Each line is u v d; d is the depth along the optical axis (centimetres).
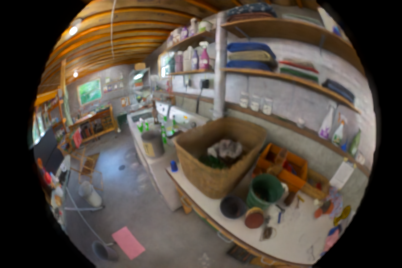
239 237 30.5
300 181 40.4
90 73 177.1
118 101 304.4
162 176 79.9
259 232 30.6
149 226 85.6
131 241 57.8
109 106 258.1
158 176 76.9
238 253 58.9
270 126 73.4
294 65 34.6
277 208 40.1
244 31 54.7
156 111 120.1
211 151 67.0
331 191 29.4
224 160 77.7
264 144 81.5
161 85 219.2
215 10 63.2
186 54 97.3
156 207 112.8
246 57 54.8
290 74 38.5
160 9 52.1
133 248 49.7
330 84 22.2
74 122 156.4
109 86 259.7
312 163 50.1
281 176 50.6
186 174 60.0
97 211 71.2
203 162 67.7
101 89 246.1
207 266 46.5
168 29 113.2
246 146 87.1
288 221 30.5
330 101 32.8
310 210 29.4
